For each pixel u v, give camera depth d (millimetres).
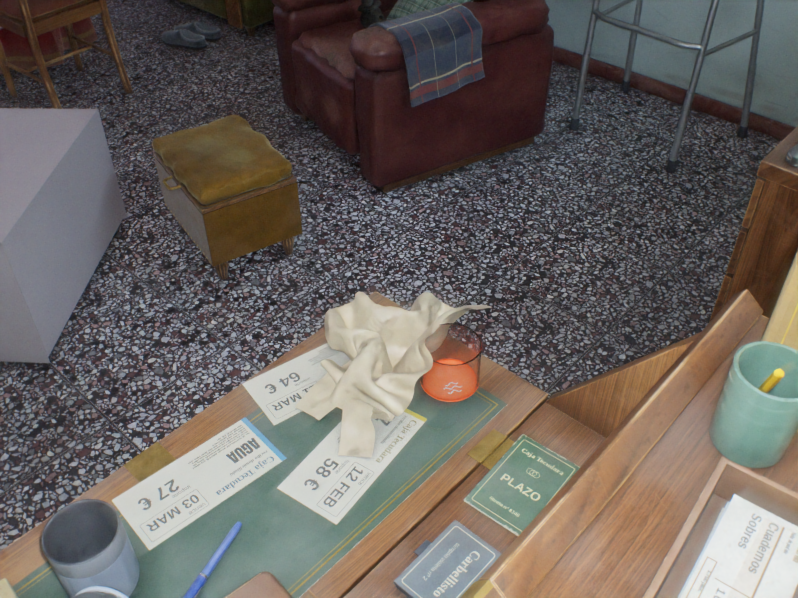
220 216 2374
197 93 3574
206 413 1123
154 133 3291
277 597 885
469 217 2818
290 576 928
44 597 904
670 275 2568
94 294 2495
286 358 1208
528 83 2948
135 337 2344
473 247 2682
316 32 2995
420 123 2772
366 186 2973
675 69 3443
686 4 3261
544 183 2990
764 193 1654
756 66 3052
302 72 3014
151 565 938
